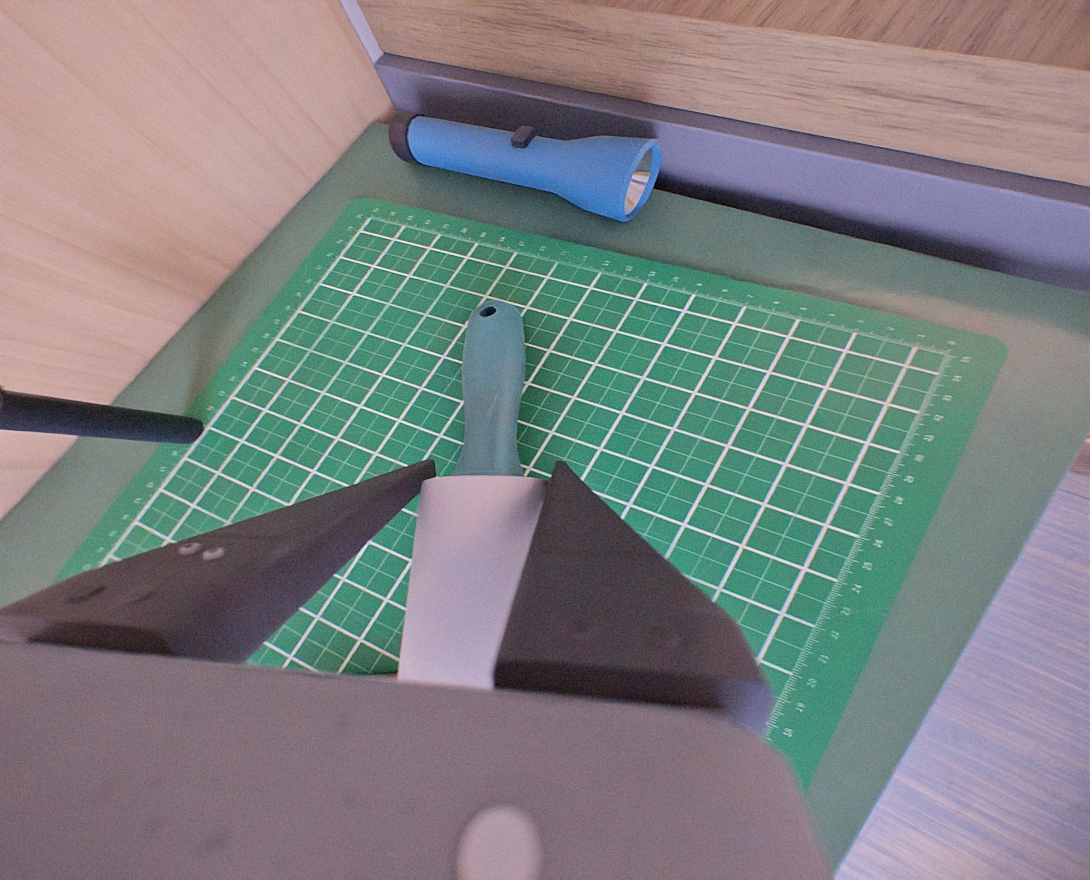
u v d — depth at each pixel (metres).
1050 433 0.152
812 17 0.144
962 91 0.140
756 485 0.160
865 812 0.132
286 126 0.214
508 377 0.158
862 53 0.142
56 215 0.165
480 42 0.198
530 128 0.182
